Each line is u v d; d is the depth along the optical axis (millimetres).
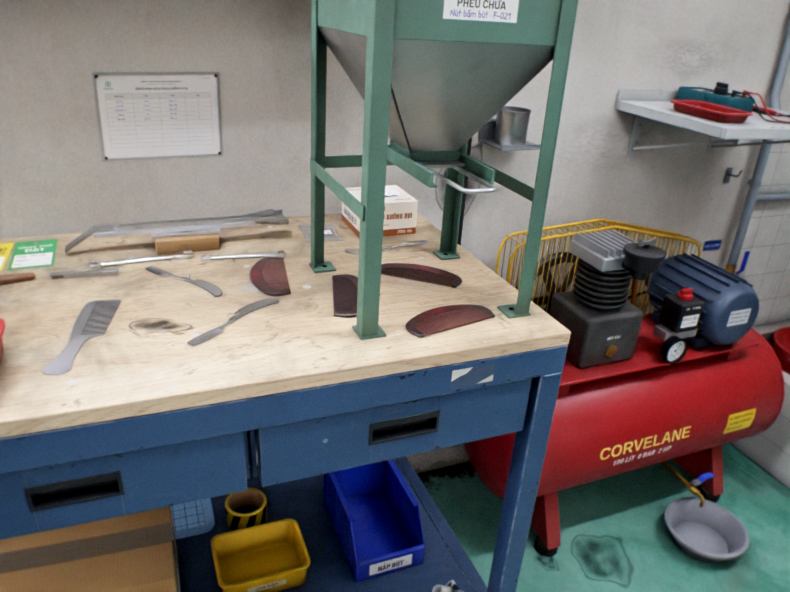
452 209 1161
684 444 1561
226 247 1158
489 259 1590
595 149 1568
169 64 1135
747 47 1612
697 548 1527
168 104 1161
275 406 796
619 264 1360
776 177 1851
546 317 974
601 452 1441
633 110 1479
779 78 1657
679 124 1356
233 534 1295
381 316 946
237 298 973
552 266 1677
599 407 1438
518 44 783
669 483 1829
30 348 807
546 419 999
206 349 832
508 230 1574
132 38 1094
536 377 965
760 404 1621
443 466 1846
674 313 1454
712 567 1550
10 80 1050
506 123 1355
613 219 1688
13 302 918
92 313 900
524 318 967
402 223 1260
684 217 1786
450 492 1753
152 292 975
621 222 1632
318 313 943
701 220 1817
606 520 1684
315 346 856
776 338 2003
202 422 766
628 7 1433
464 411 931
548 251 1581
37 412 689
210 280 1026
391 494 1460
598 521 1679
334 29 848
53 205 1161
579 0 1381
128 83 1121
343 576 1286
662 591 1479
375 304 864
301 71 1227
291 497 1481
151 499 793
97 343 829
